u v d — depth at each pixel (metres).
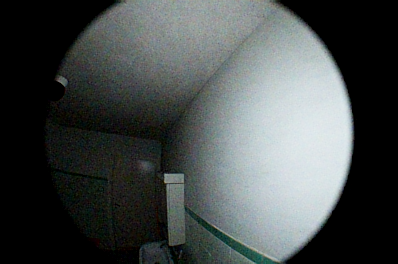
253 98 0.367
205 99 0.726
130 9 0.241
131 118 1.257
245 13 0.279
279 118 0.269
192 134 0.842
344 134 0.111
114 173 1.740
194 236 0.559
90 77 0.537
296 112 0.221
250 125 0.371
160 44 0.440
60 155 1.168
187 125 0.973
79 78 0.509
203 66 0.603
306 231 0.129
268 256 0.172
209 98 0.677
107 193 1.487
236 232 0.313
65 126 1.336
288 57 0.230
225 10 0.280
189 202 0.723
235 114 0.451
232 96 0.479
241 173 0.374
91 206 1.236
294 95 0.226
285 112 0.252
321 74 0.151
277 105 0.277
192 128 0.859
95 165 1.525
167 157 1.589
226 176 0.443
